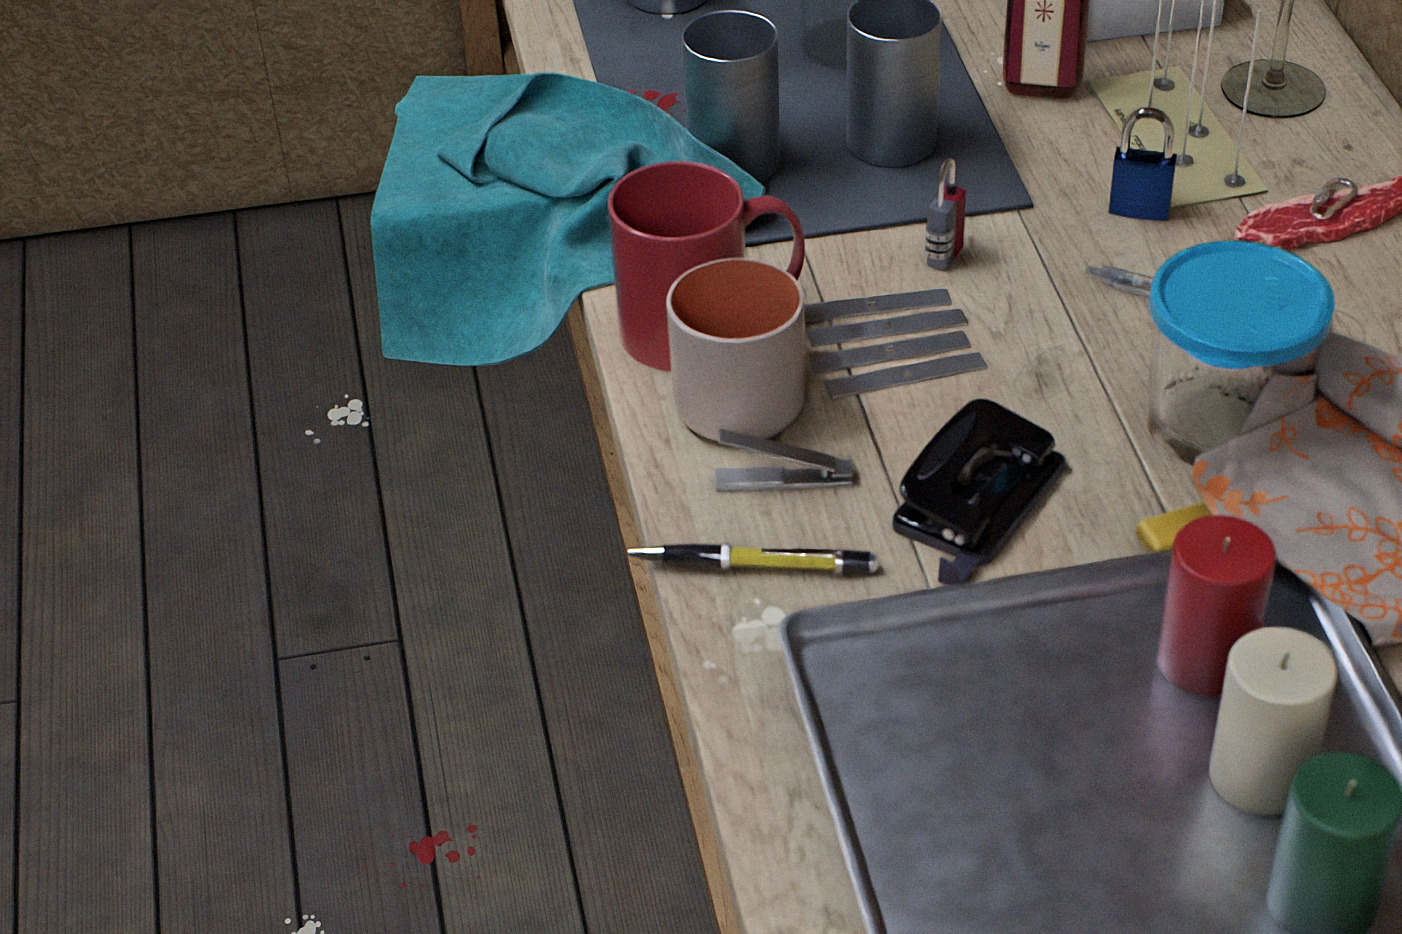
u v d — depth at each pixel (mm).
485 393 2821
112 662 2508
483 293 1548
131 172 2993
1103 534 1314
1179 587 1180
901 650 1245
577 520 2665
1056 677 1231
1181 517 1303
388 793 2380
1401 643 1255
